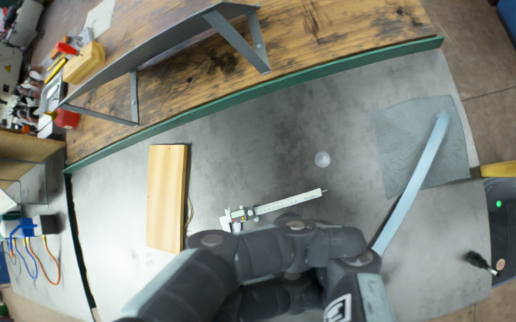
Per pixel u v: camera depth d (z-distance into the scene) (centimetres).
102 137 78.2
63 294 84.5
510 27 93.2
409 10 50.4
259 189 61.2
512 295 89.6
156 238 67.8
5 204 75.7
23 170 100.0
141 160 73.6
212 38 66.8
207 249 10.9
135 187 73.7
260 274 11.9
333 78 57.6
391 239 50.8
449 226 46.6
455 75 114.8
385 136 53.0
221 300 9.6
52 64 102.0
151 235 68.5
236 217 60.9
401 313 47.8
